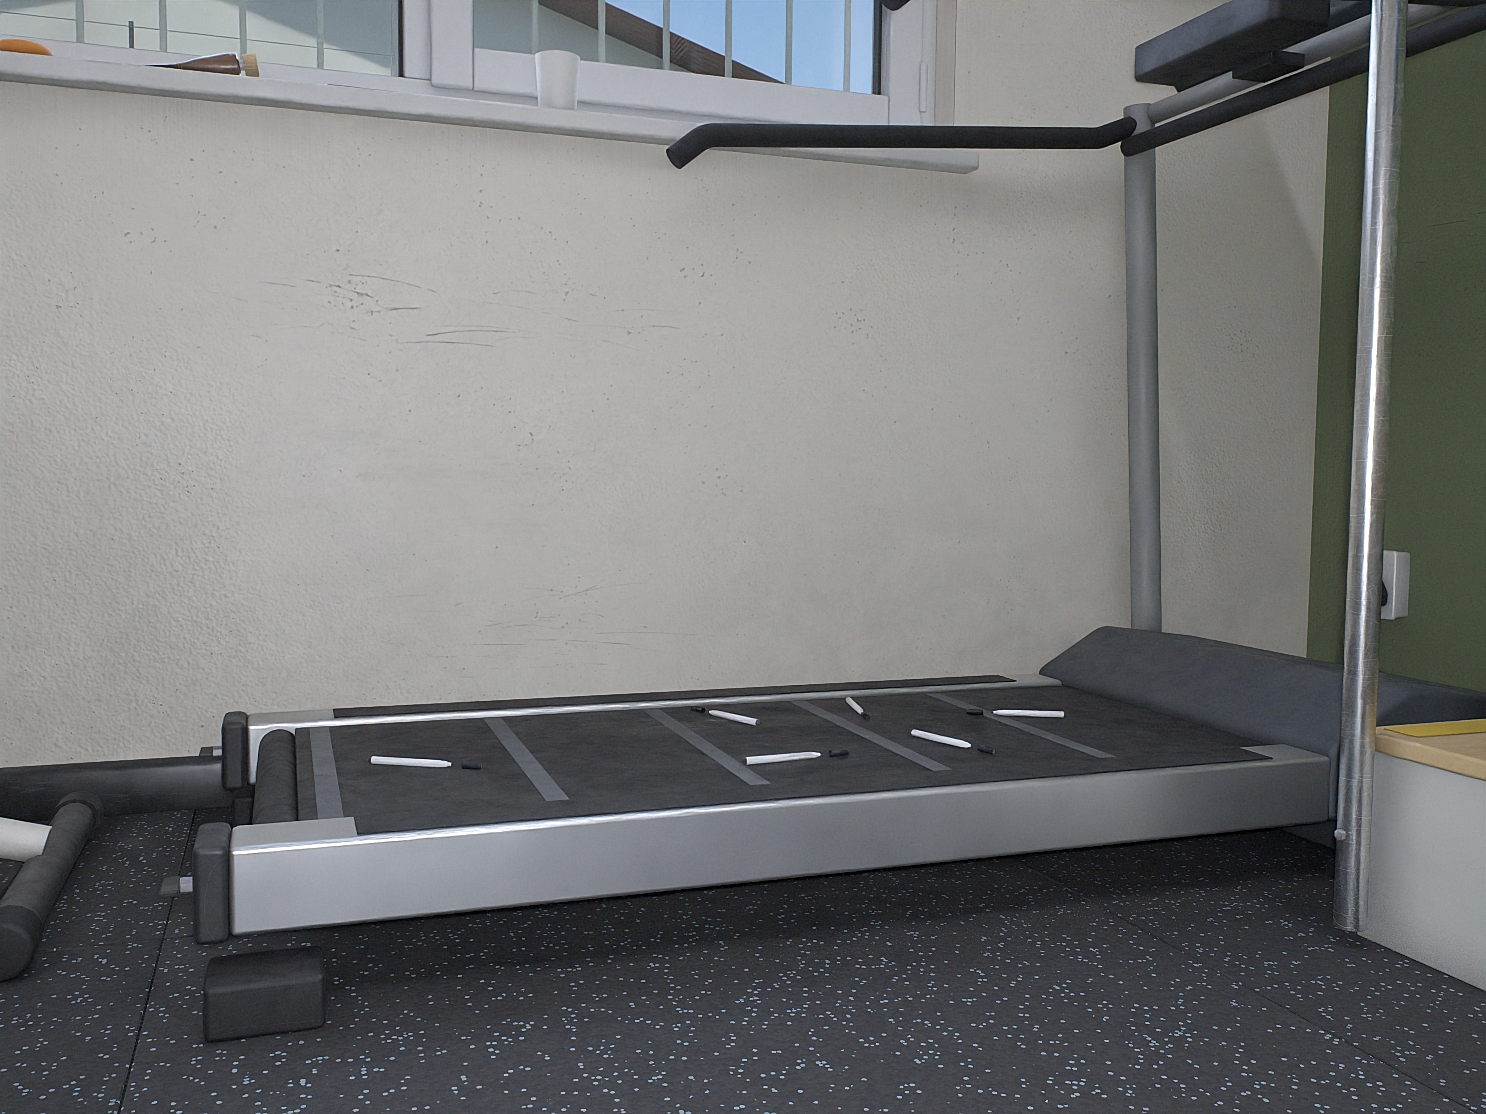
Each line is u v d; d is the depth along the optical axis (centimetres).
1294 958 132.4
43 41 178.0
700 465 207.1
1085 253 228.4
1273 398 244.3
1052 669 212.9
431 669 195.0
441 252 191.4
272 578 186.6
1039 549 229.3
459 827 121.3
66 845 150.1
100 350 177.1
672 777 144.3
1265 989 124.5
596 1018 116.3
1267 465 244.9
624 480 203.1
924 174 216.9
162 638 182.2
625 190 200.1
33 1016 115.5
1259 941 137.1
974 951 133.4
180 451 181.3
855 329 214.6
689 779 143.5
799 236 210.2
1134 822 146.2
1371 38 130.3
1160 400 235.8
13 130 171.9
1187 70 188.6
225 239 181.5
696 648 209.0
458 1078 104.8
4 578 175.1
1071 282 227.9
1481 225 213.3
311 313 185.9
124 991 121.1
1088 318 229.5
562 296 197.9
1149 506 223.7
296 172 184.0
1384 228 129.8
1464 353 216.7
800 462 212.9
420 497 192.8
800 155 207.4
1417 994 123.7
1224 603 243.7
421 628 194.1
